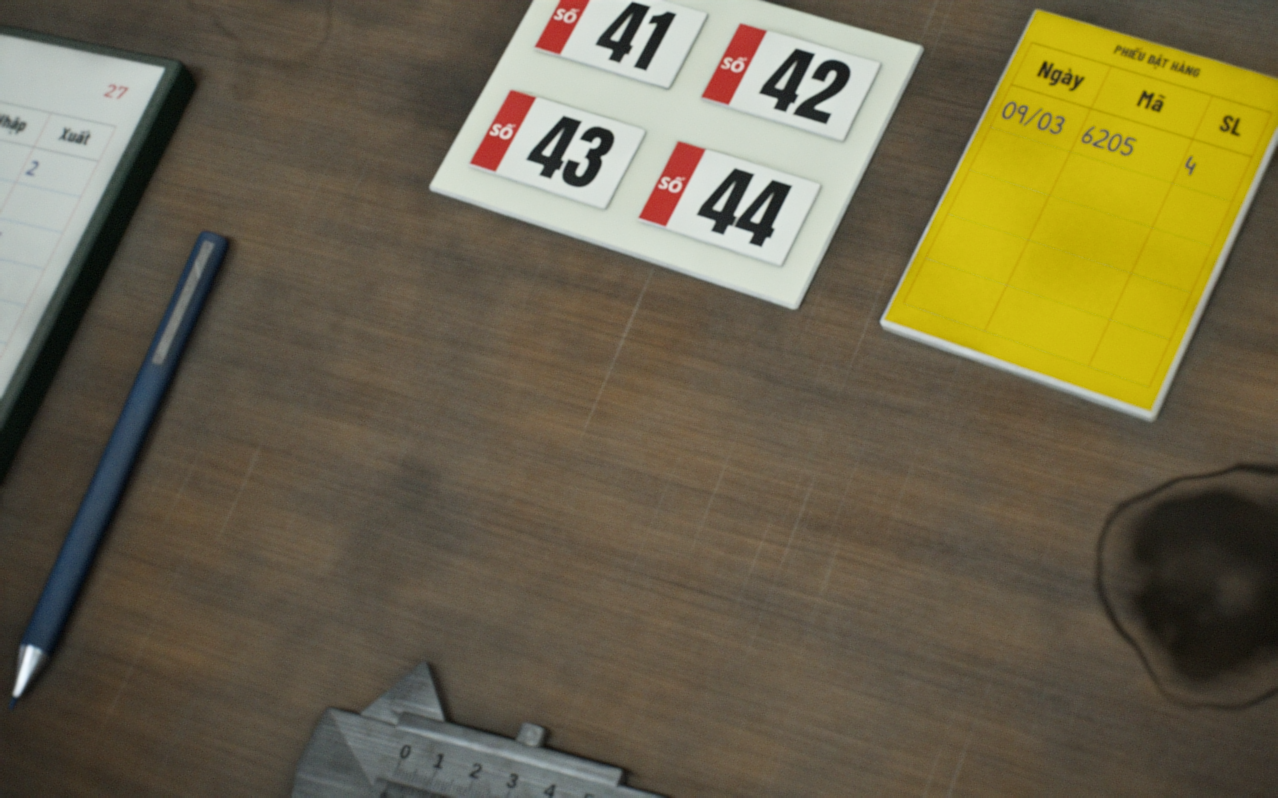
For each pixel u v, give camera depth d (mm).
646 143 785
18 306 790
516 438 749
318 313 783
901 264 750
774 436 732
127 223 811
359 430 761
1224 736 665
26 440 783
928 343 734
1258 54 759
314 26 836
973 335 730
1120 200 741
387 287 782
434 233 788
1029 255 738
